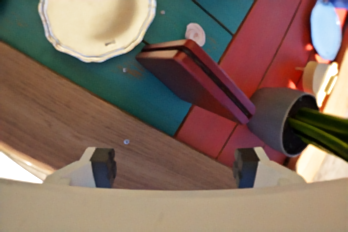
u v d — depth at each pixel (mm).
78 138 389
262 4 523
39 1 342
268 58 570
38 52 368
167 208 75
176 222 69
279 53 582
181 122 519
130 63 442
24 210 68
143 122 433
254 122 539
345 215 63
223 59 519
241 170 119
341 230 58
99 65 420
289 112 475
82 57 386
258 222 67
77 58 400
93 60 393
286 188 82
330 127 398
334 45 661
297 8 576
